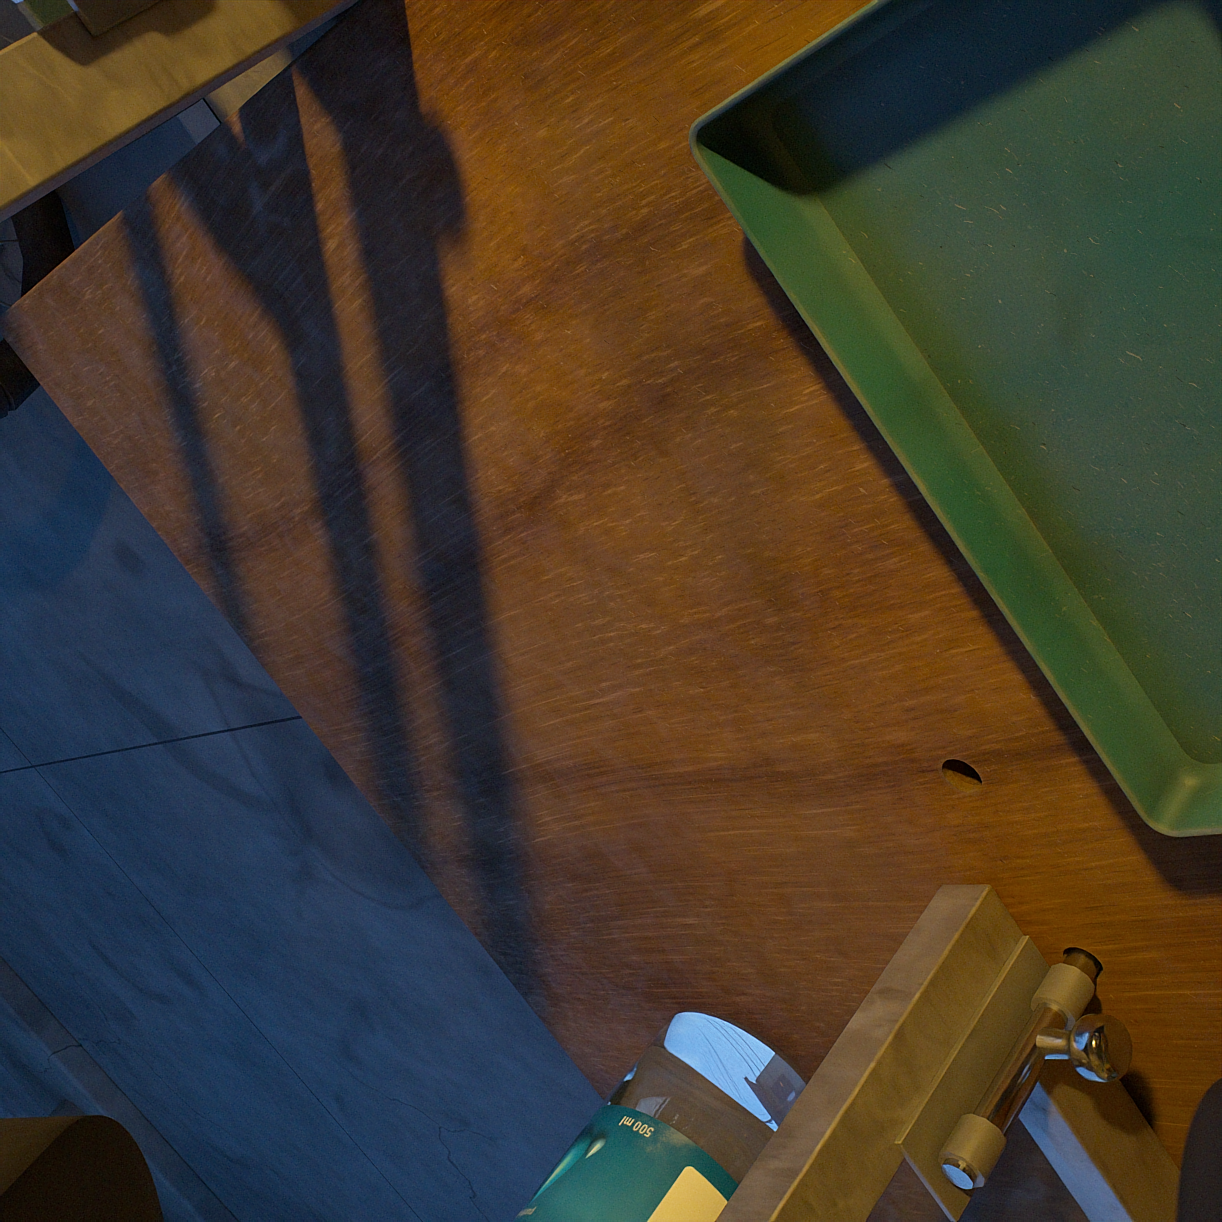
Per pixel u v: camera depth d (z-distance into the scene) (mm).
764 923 486
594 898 542
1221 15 241
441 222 377
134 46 298
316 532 502
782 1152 364
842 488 353
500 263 374
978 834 399
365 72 361
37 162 284
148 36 300
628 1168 497
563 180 346
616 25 312
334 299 421
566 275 363
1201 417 286
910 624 367
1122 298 281
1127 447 300
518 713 496
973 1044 388
